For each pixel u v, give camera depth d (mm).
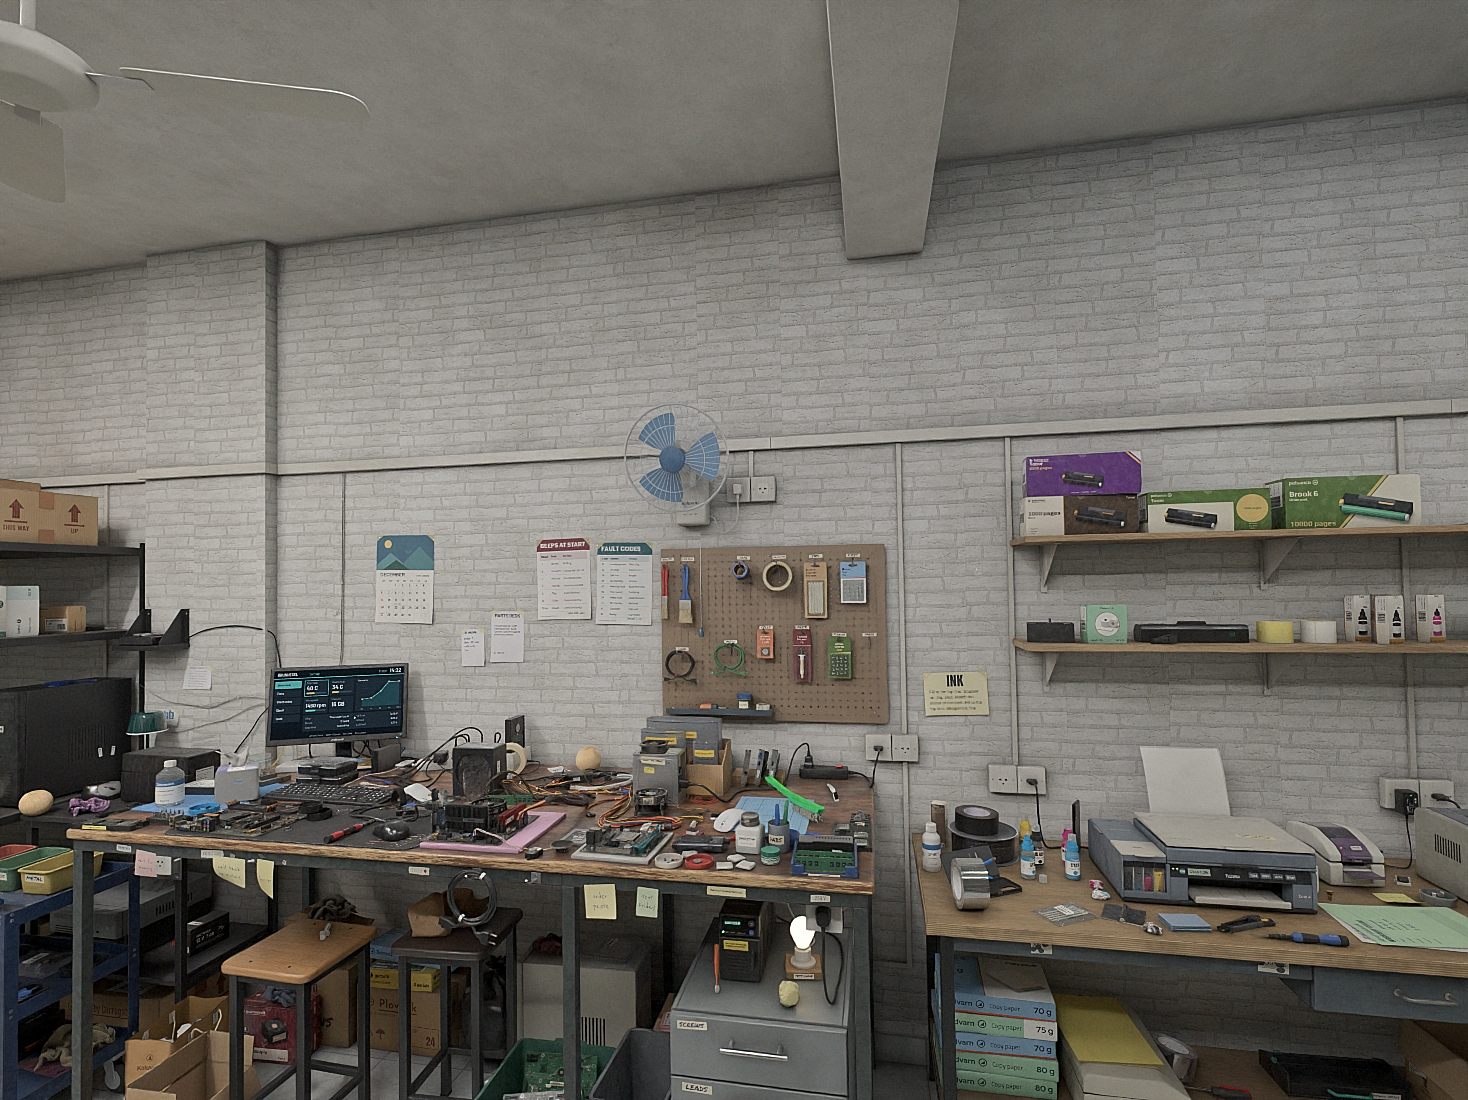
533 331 2741
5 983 2006
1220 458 2262
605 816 2021
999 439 2395
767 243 2567
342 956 2067
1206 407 2273
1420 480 2153
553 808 2143
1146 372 2310
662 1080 1980
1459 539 2130
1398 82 2086
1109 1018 2054
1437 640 2015
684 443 2386
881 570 2441
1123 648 2077
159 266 3025
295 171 2447
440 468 2808
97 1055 2241
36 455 3211
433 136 2268
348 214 2733
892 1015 2423
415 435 2833
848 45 1502
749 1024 1655
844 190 2059
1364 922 1736
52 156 1657
